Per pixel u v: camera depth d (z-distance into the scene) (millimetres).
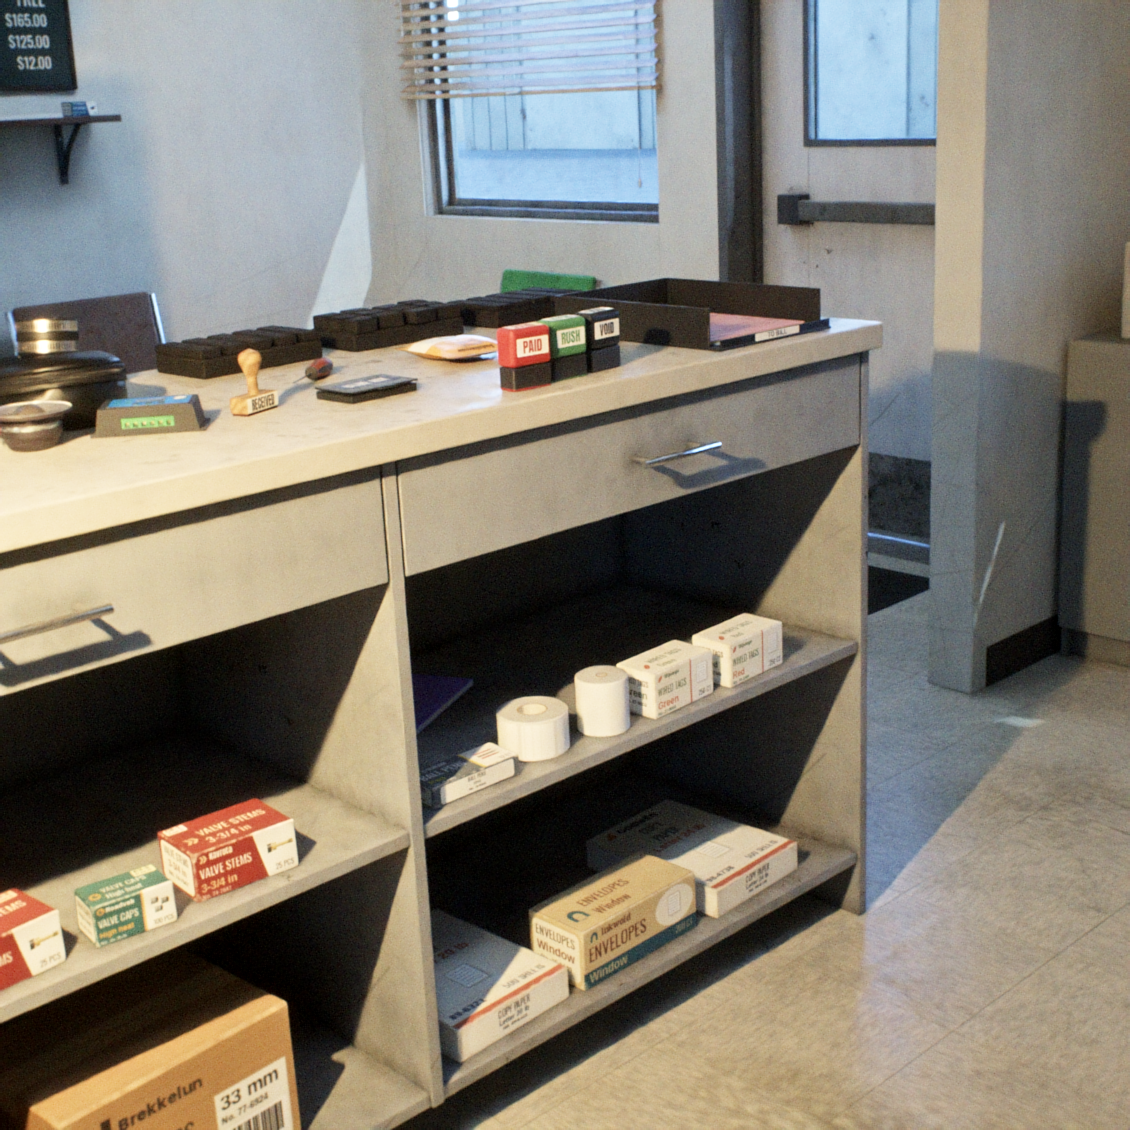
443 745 2295
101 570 1669
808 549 2672
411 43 5867
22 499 1612
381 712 2016
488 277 5846
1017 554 3768
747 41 4899
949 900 2812
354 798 2108
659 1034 2456
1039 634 3896
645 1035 2456
